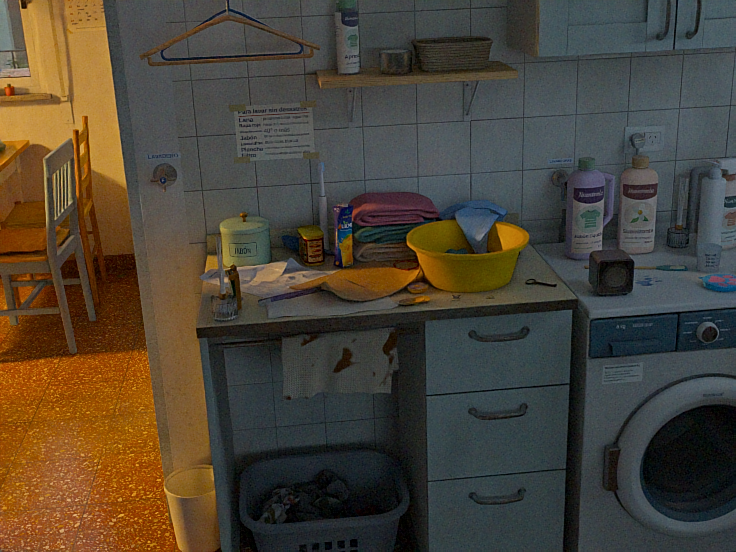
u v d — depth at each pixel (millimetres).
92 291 4686
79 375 3965
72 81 4852
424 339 2254
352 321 2172
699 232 2516
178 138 2552
